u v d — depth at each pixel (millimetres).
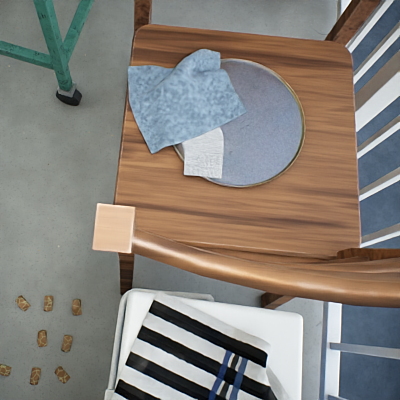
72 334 1102
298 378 742
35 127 1257
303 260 747
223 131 784
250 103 801
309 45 843
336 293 322
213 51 823
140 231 332
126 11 1375
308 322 1124
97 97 1289
